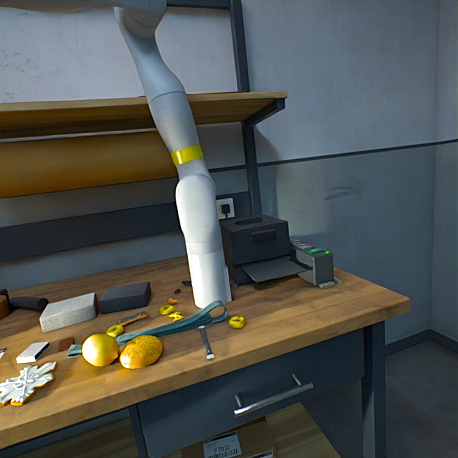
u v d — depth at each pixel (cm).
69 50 93.3
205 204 60.0
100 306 68.8
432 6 134.5
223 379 50.2
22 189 76.4
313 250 71.1
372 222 144.0
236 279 75.9
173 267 100.6
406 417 123.2
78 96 96.1
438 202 152.5
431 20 135.5
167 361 47.7
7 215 95.2
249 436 87.4
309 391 56.8
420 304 164.6
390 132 138.6
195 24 103.8
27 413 40.1
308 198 130.2
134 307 69.9
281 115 119.7
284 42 115.1
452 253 150.1
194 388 48.7
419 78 138.8
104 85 98.0
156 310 67.8
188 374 45.1
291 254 79.0
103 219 101.5
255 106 90.3
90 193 101.9
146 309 69.0
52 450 107.3
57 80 93.6
